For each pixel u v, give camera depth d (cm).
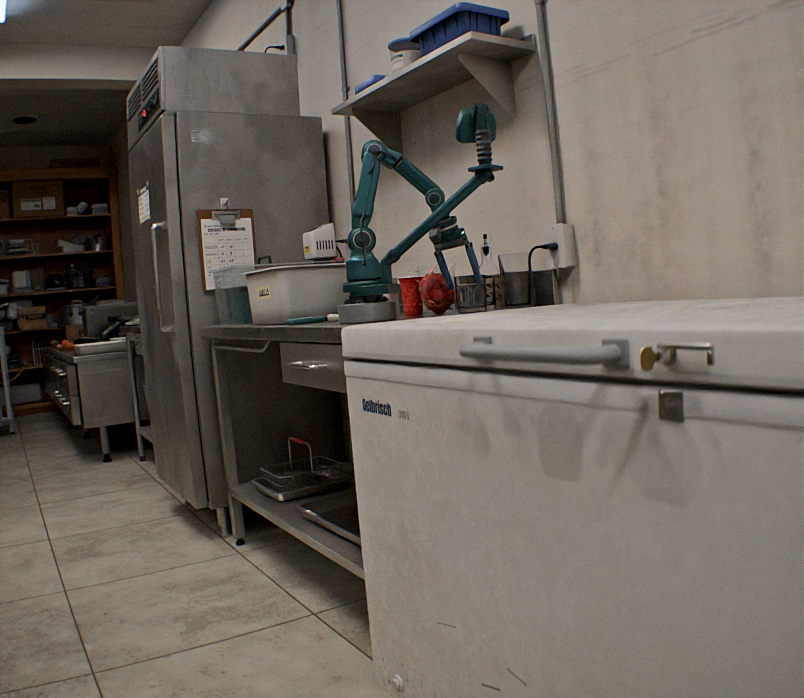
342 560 182.3
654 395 77.0
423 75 204.5
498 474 102.6
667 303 134.0
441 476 115.3
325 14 288.4
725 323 73.6
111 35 444.3
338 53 281.9
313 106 305.4
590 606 88.4
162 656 175.1
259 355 276.7
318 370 175.7
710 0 139.4
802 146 127.2
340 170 289.6
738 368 67.3
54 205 673.5
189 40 459.6
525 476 97.5
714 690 71.8
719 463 70.4
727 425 69.3
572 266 186.0
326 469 248.3
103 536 279.2
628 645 83.0
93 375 418.9
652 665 79.7
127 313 591.0
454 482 112.3
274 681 161.3
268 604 208.0
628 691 83.3
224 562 245.9
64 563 246.8
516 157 199.7
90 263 741.8
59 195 676.1
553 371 90.3
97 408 420.3
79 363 414.0
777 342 63.3
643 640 80.8
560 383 89.7
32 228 705.6
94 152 741.3
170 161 255.7
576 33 174.1
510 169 202.4
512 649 103.3
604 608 86.3
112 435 524.5
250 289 221.8
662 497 77.3
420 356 116.3
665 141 155.8
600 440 84.9
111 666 168.4
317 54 297.8
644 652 80.8
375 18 255.2
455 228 175.5
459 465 110.7
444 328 110.8
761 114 134.0
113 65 465.1
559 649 94.2
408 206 249.5
